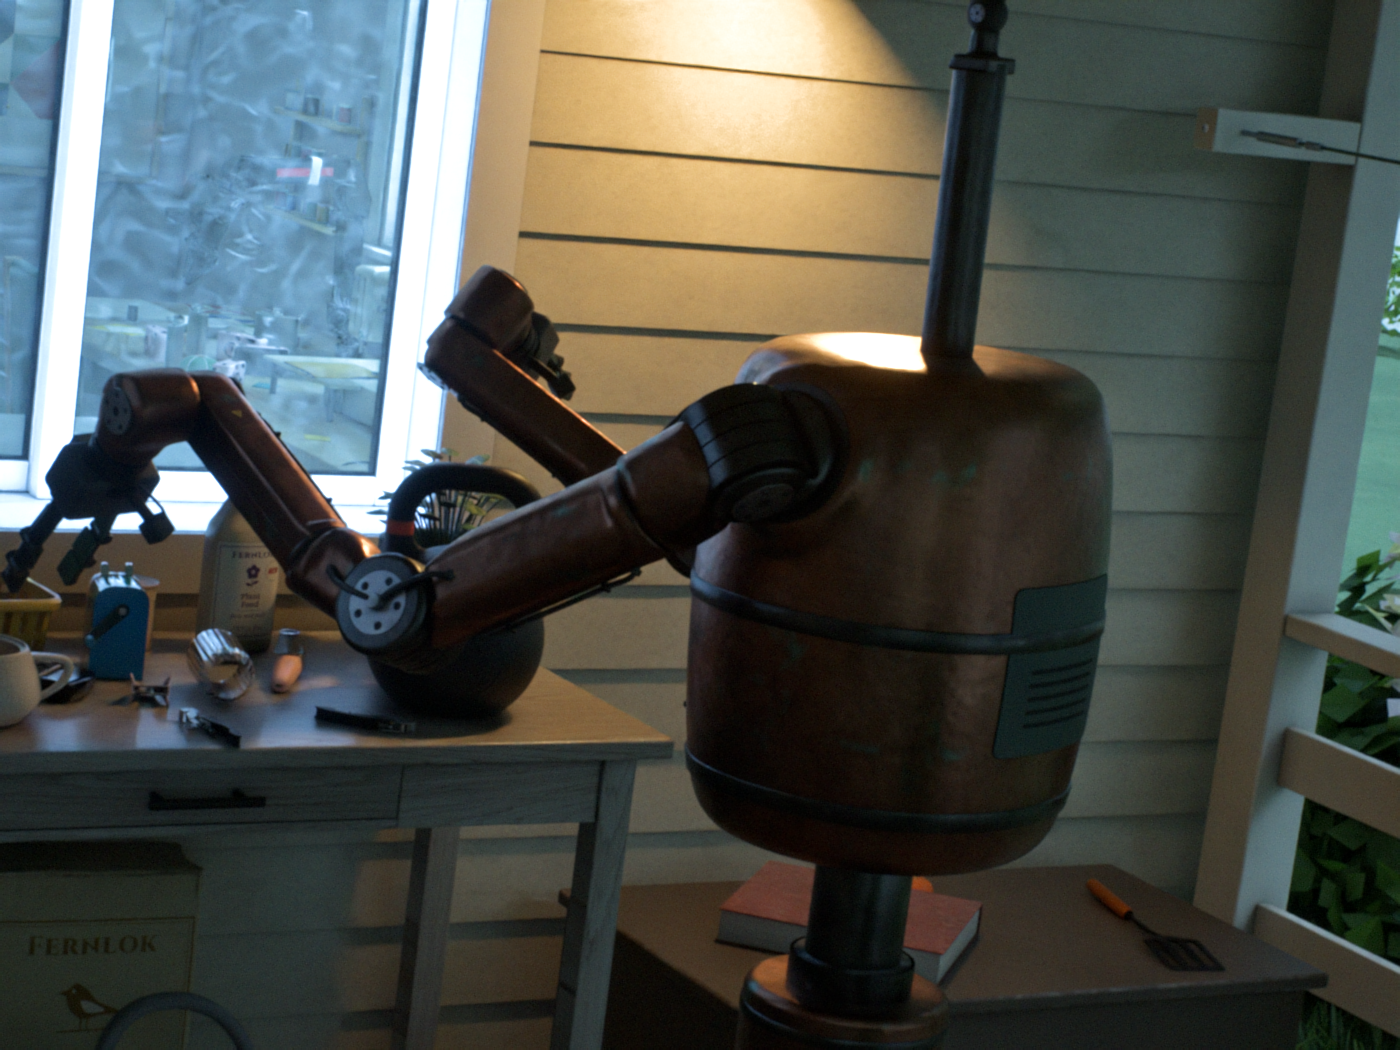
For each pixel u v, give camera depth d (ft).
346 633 10.468
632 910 14.481
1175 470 16.132
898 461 10.147
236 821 12.181
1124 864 16.507
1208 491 16.256
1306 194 15.942
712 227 14.541
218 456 10.973
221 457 10.962
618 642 14.763
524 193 14.054
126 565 12.860
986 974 14.226
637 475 10.105
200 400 10.990
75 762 11.692
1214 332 16.062
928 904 14.611
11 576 11.423
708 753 10.620
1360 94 15.633
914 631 10.181
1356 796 15.763
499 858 14.708
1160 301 15.866
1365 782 15.712
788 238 14.745
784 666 10.330
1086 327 15.672
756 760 10.447
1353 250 15.759
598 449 12.120
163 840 13.863
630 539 10.157
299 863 14.218
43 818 11.800
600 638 14.714
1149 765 16.457
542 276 14.184
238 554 13.275
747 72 14.477
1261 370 16.272
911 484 10.144
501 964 14.826
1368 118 15.630
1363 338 15.908
